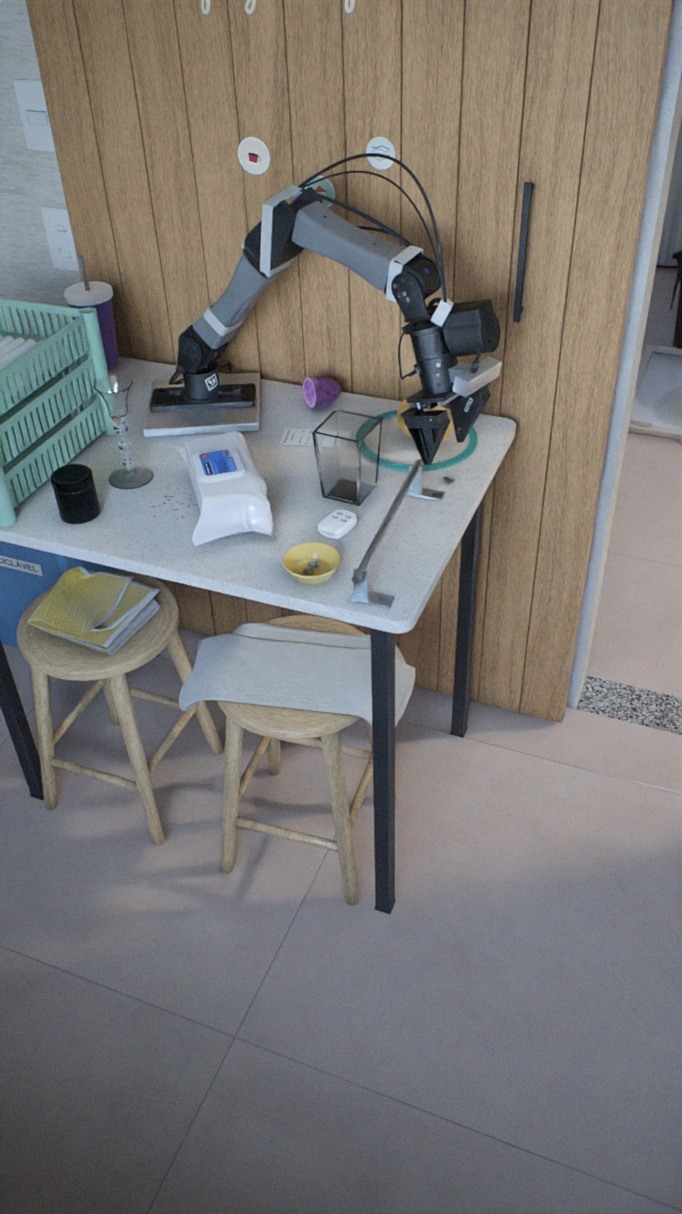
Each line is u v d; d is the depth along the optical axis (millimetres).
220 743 2174
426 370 1490
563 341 1679
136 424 1794
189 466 1593
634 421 3217
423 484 1608
